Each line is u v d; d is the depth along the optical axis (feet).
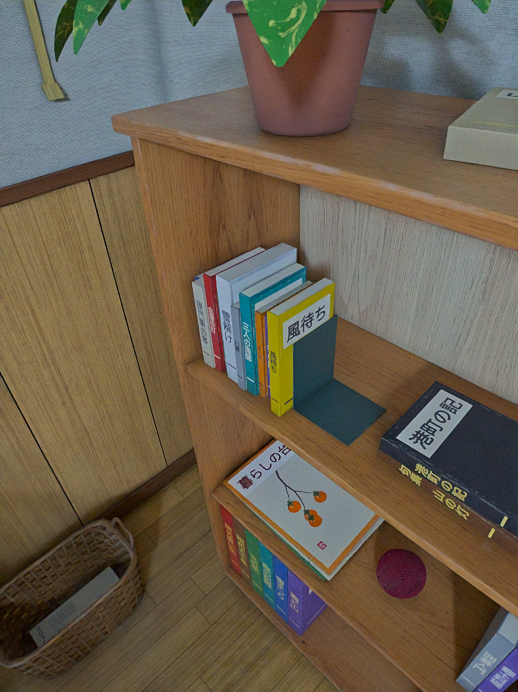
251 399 2.342
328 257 2.712
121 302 3.748
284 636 3.896
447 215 0.955
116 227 3.420
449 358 2.409
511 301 2.010
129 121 1.680
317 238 2.705
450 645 2.476
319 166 1.149
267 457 3.459
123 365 4.041
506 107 1.254
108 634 3.907
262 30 0.736
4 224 2.844
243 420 3.247
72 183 3.008
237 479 3.315
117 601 3.748
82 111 2.881
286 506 3.126
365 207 2.352
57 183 2.938
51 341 3.438
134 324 3.935
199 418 2.878
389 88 2.041
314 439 2.122
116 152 3.165
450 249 2.113
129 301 3.795
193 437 2.975
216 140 1.385
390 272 2.431
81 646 3.656
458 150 1.119
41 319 3.304
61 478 4.078
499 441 1.856
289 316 1.924
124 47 2.883
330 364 2.347
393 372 2.456
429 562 2.861
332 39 1.150
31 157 2.786
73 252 3.261
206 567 4.414
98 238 3.354
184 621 4.024
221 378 2.475
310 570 2.862
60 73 2.689
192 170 2.057
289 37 0.733
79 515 4.441
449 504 1.791
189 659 3.776
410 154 1.193
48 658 3.382
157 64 3.088
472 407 2.010
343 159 1.175
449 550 1.675
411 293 2.395
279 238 2.683
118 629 3.980
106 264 3.494
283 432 2.163
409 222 2.206
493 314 2.105
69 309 3.433
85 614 3.462
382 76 2.037
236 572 4.066
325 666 3.443
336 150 1.240
